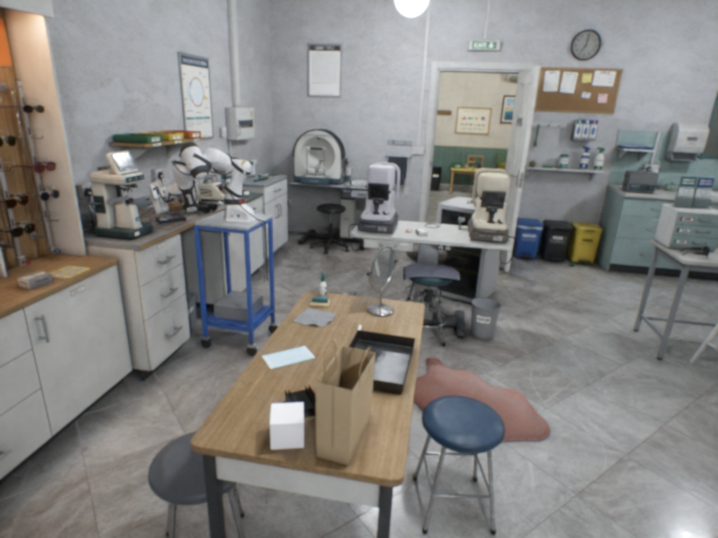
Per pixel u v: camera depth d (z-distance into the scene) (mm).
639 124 5054
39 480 2073
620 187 5040
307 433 1324
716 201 4618
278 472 1282
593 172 5138
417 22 5142
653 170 5125
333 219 6070
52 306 2148
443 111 9286
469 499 2056
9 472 2086
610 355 3324
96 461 2192
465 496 1853
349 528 1894
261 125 5476
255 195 4371
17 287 2117
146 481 2088
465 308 4018
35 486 2040
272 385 1542
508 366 3133
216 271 3629
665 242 3313
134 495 2013
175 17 3604
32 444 2111
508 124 9155
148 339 2716
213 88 4285
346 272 4774
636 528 1942
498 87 8976
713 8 4606
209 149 2650
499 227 3186
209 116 4249
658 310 4122
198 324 3559
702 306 4244
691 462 2324
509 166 5196
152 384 2795
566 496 2091
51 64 2235
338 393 1145
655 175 4700
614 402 2784
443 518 1955
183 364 3017
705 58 4750
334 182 5402
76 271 2330
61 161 2396
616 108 5046
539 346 3414
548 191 5454
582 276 4909
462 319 3690
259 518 1924
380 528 1267
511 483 2152
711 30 4666
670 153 5003
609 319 3906
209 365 3016
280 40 5476
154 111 3457
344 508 1986
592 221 5470
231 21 4425
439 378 2934
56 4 2526
